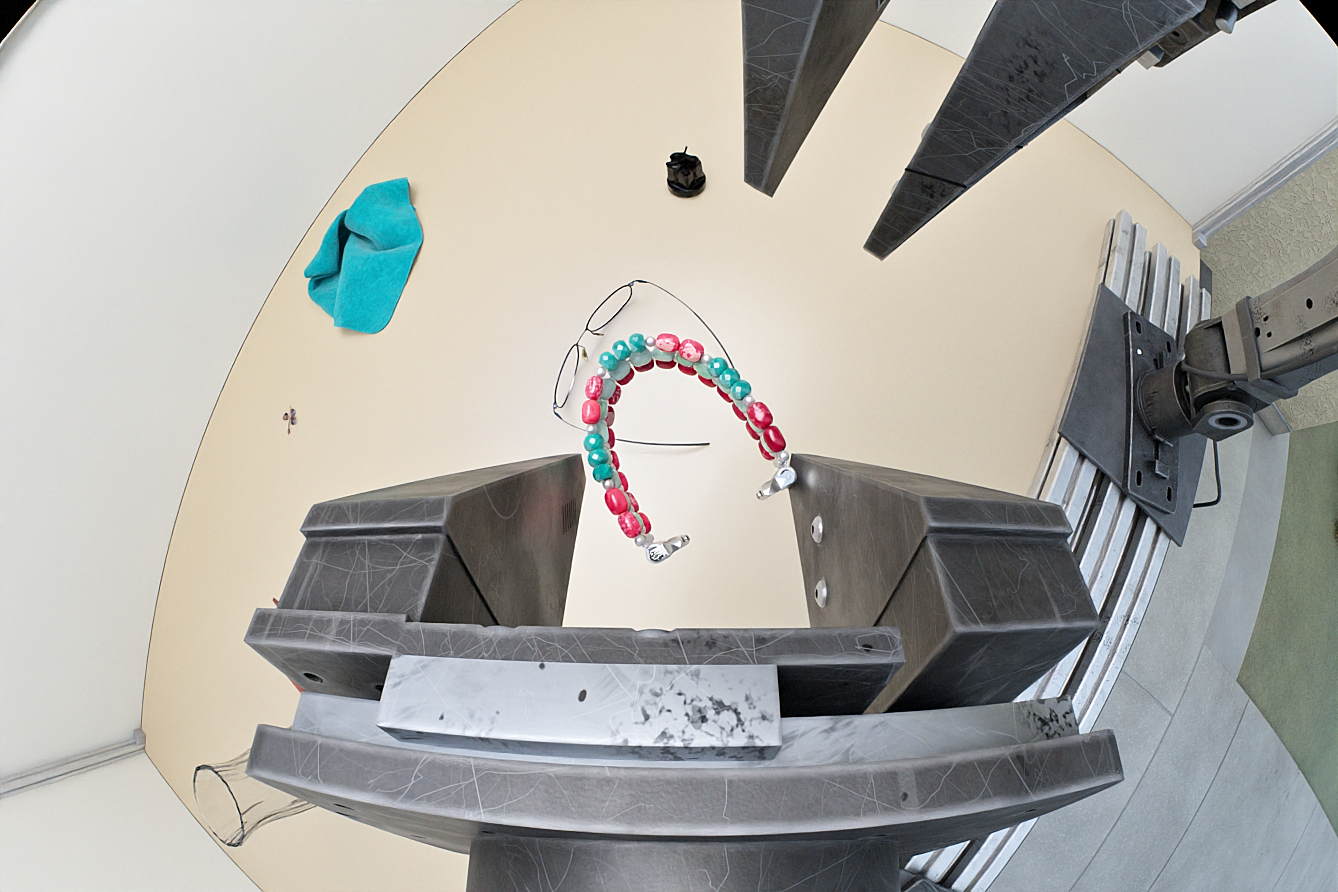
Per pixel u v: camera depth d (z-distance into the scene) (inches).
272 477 18.62
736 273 16.53
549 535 4.59
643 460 17.01
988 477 15.85
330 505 2.61
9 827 7.87
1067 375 15.33
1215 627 40.40
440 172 17.59
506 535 3.45
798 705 2.31
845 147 15.89
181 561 19.50
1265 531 38.68
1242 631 39.66
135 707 19.79
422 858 18.30
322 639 2.05
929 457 16.06
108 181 6.91
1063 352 15.31
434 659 1.99
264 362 18.65
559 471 4.91
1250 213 18.49
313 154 15.46
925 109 15.37
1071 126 14.40
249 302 17.78
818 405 16.40
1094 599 14.01
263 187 14.33
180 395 16.62
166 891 14.63
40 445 9.66
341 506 2.60
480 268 17.45
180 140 8.79
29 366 7.65
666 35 16.39
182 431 17.71
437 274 17.64
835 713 2.41
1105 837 42.57
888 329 16.06
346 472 18.17
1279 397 6.58
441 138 17.57
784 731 2.01
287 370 18.48
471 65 17.39
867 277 16.06
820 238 16.18
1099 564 14.16
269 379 18.61
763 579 16.72
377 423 17.98
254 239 15.81
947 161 2.56
